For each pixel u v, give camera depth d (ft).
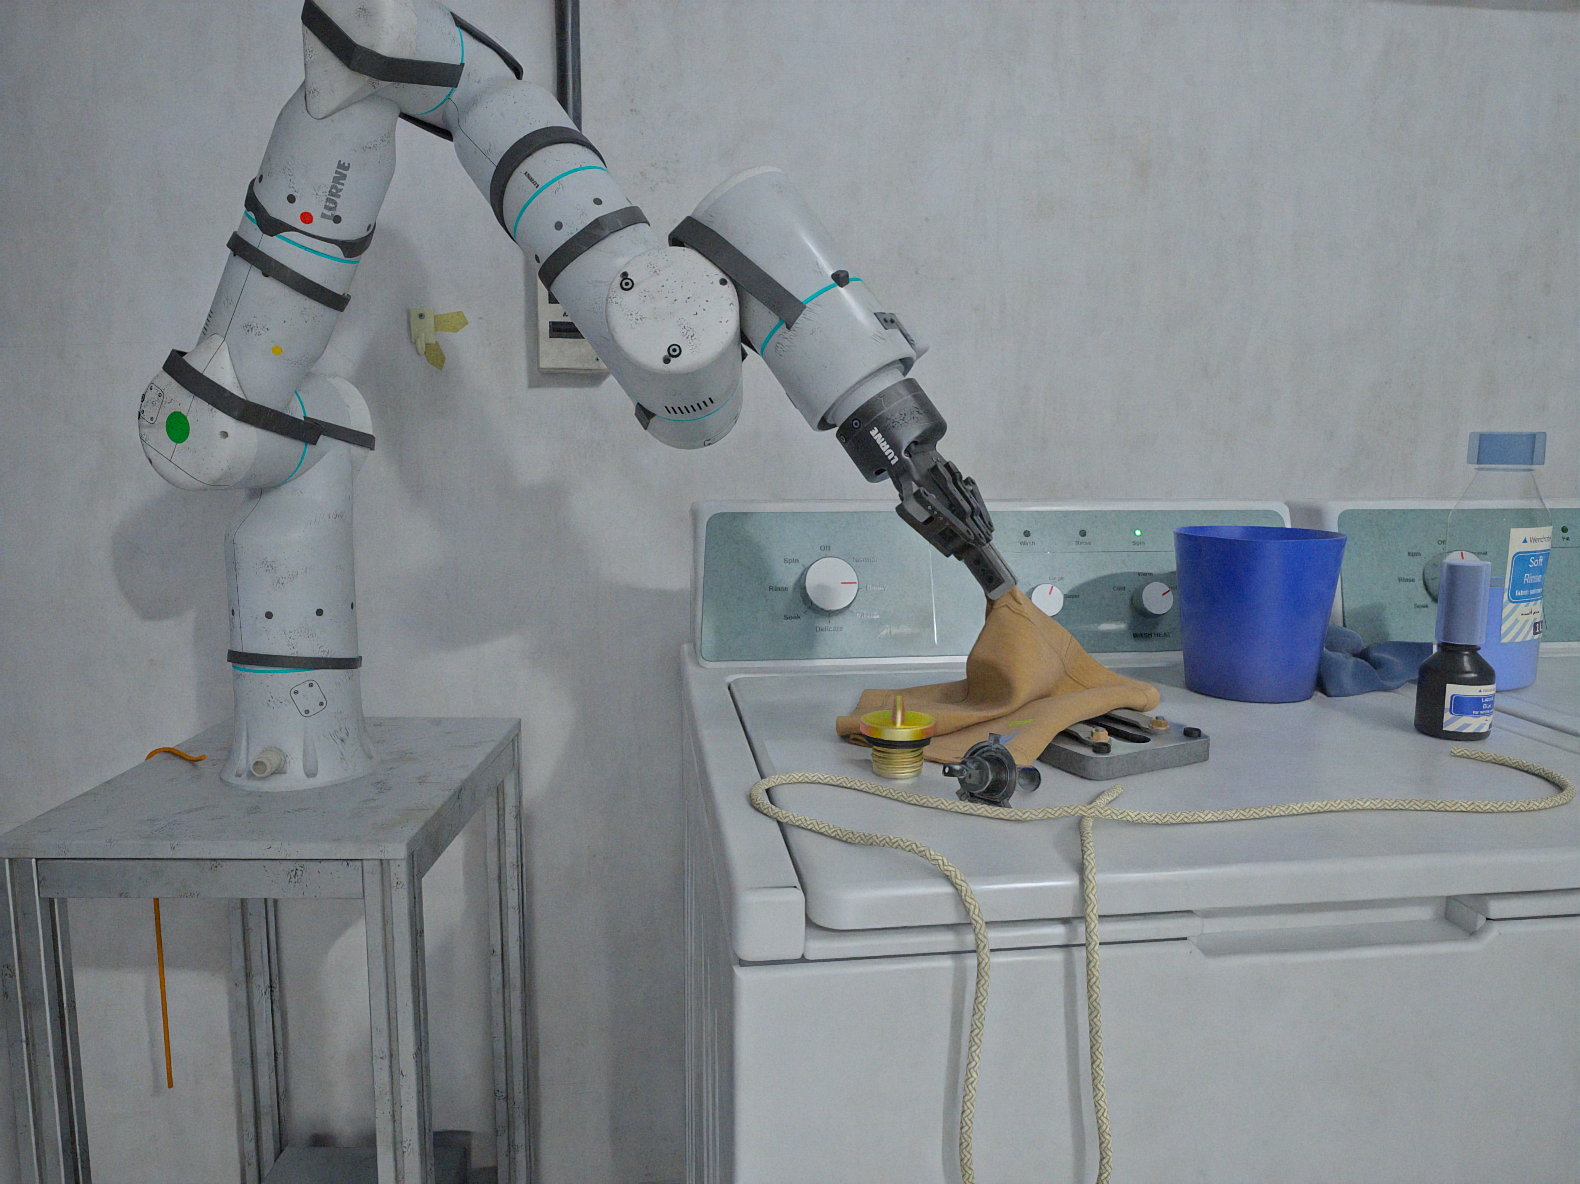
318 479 3.727
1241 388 5.143
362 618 4.746
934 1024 1.927
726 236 2.738
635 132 4.628
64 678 4.615
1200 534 3.487
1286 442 5.209
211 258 4.473
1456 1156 2.113
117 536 4.568
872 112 4.747
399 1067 3.331
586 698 4.924
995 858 2.004
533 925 5.033
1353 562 3.994
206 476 3.389
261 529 3.644
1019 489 5.064
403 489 4.697
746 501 3.864
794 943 1.871
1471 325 5.256
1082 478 5.098
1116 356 5.041
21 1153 3.363
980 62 4.780
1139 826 2.171
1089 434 5.074
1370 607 3.967
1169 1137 2.022
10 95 4.298
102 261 4.421
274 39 4.396
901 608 3.740
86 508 4.537
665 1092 5.230
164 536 4.593
